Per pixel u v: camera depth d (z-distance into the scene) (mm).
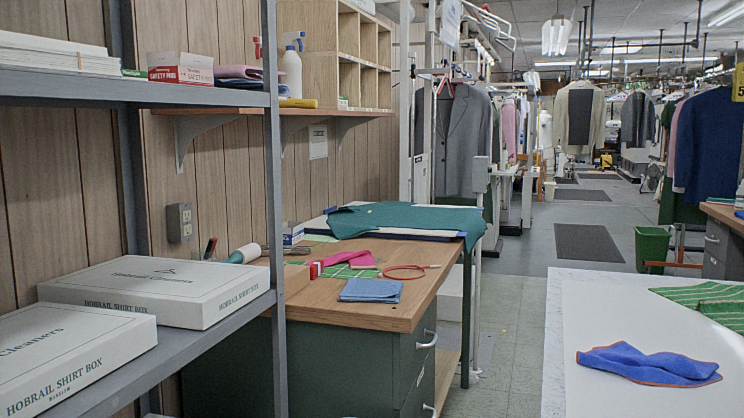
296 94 1883
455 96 3467
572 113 5649
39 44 729
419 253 1802
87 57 780
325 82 1930
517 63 10916
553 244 5813
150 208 1385
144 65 1342
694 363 1028
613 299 1416
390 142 3554
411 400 1418
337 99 1927
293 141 2166
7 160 1008
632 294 1455
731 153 3435
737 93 3198
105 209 1242
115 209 1271
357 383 1318
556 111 5788
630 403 898
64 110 1124
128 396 764
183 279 1075
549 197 8808
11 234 1022
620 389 945
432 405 1727
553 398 919
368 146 3106
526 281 4490
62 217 1130
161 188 1422
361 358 1305
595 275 1641
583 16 5944
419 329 1478
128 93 739
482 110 3458
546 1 5174
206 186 1614
